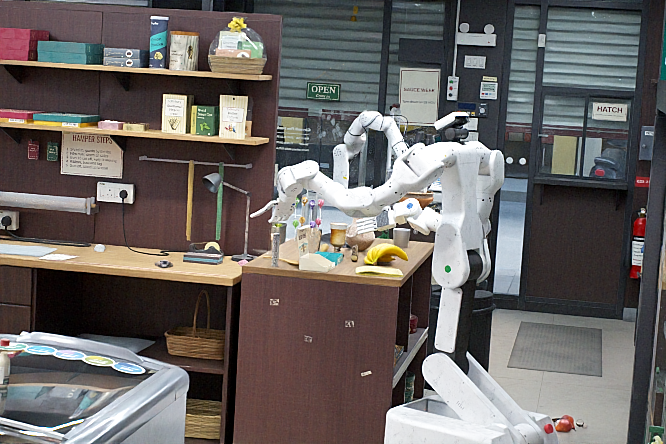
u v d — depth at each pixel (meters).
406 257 5.818
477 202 5.541
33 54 6.034
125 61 5.925
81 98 6.206
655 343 2.465
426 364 5.418
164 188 6.173
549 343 8.776
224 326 6.162
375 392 5.510
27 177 6.299
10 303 6.316
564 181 9.578
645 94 9.542
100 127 6.005
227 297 5.591
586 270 9.815
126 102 6.165
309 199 8.138
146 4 10.142
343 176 8.194
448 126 5.337
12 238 6.274
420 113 9.939
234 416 5.797
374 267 5.615
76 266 5.676
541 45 9.662
